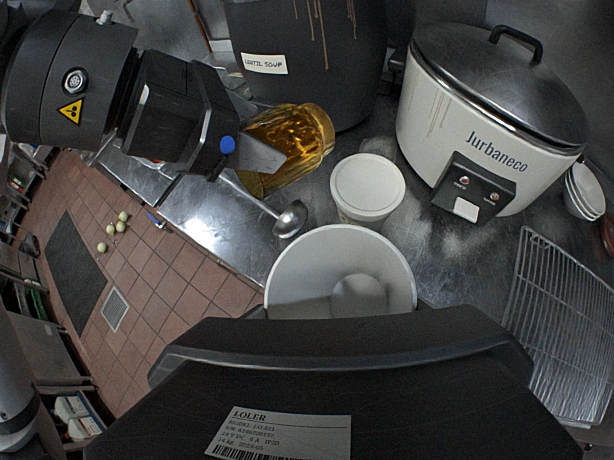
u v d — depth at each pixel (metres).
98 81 0.078
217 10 0.679
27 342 0.787
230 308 1.276
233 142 0.140
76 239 1.718
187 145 0.138
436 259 0.388
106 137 1.219
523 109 0.189
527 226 0.341
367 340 0.053
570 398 0.171
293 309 0.150
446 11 0.362
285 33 0.289
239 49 0.354
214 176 0.149
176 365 0.053
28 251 1.655
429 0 0.361
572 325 0.259
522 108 0.190
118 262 1.524
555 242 0.342
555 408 0.195
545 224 0.363
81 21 0.058
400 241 0.413
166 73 0.120
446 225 0.409
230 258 0.449
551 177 0.230
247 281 1.327
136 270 1.471
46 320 1.207
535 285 0.298
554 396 0.210
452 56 0.238
